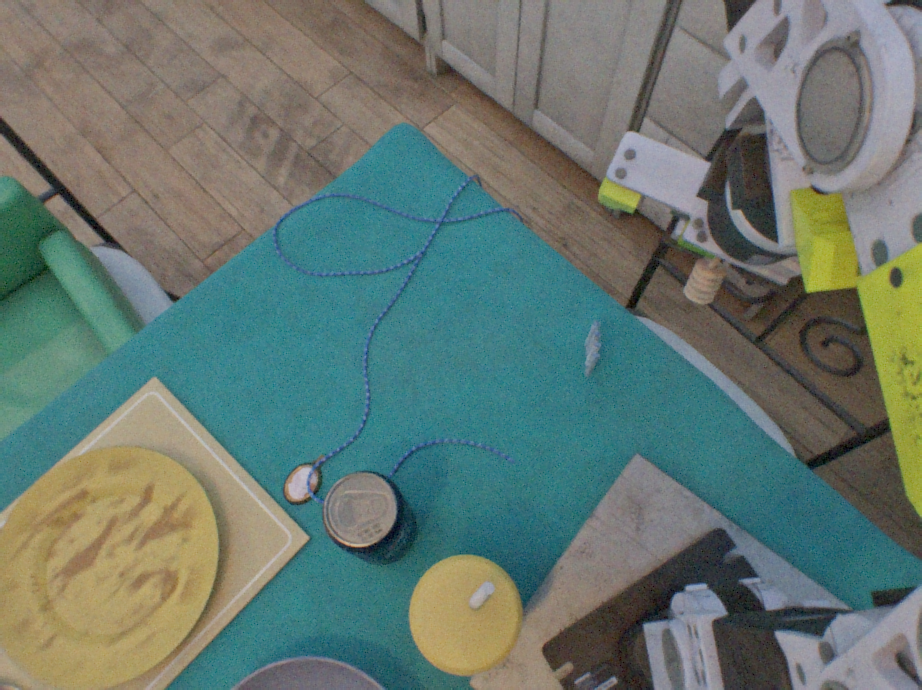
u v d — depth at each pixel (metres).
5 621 0.529
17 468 0.592
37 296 0.912
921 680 0.171
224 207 1.596
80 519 0.573
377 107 1.698
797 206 0.228
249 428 0.608
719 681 0.343
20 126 1.709
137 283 1.003
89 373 0.625
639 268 1.505
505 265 0.661
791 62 0.204
